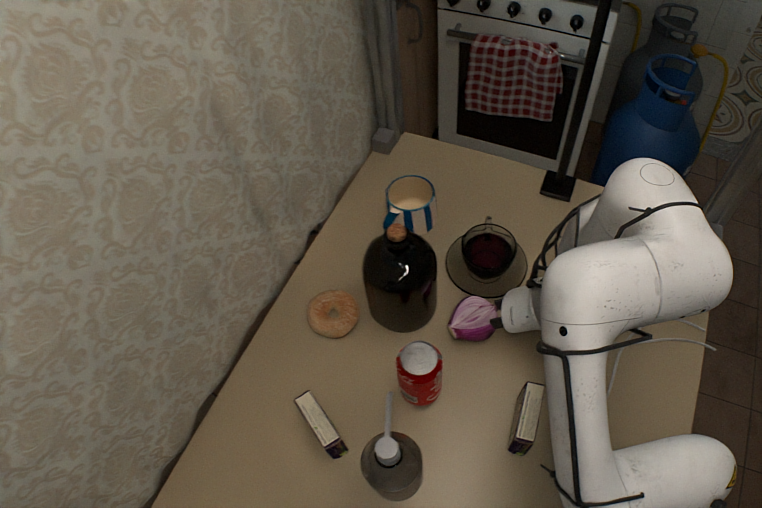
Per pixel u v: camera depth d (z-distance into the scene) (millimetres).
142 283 555
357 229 934
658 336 775
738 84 2321
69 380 485
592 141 2134
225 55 558
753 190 1933
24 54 339
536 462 686
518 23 1390
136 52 441
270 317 846
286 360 801
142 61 452
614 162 1544
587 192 947
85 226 454
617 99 1769
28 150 372
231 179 647
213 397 1068
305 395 691
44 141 382
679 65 1535
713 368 1536
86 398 516
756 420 1424
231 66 575
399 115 1017
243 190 682
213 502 682
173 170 553
